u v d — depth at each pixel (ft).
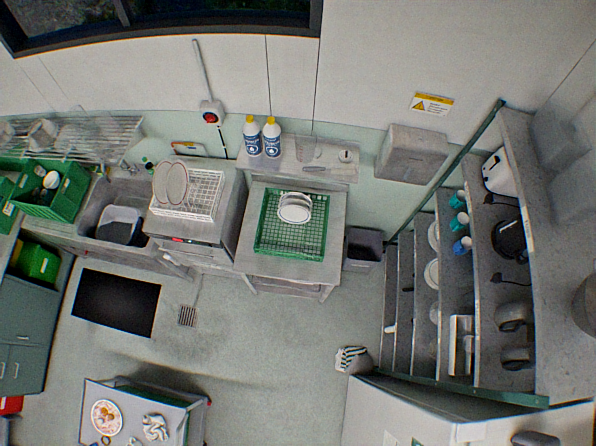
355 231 7.766
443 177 4.928
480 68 2.991
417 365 4.977
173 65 3.630
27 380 5.733
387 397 4.029
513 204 3.919
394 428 3.431
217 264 6.314
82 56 3.406
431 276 5.521
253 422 6.684
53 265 7.507
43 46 3.118
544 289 2.263
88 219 6.055
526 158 2.913
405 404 3.317
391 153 4.216
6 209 5.400
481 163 4.214
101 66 3.614
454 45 2.811
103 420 4.739
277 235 5.718
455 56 2.942
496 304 3.293
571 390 1.834
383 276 8.426
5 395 4.842
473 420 2.150
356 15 2.743
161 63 3.596
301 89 3.879
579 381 1.860
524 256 3.568
